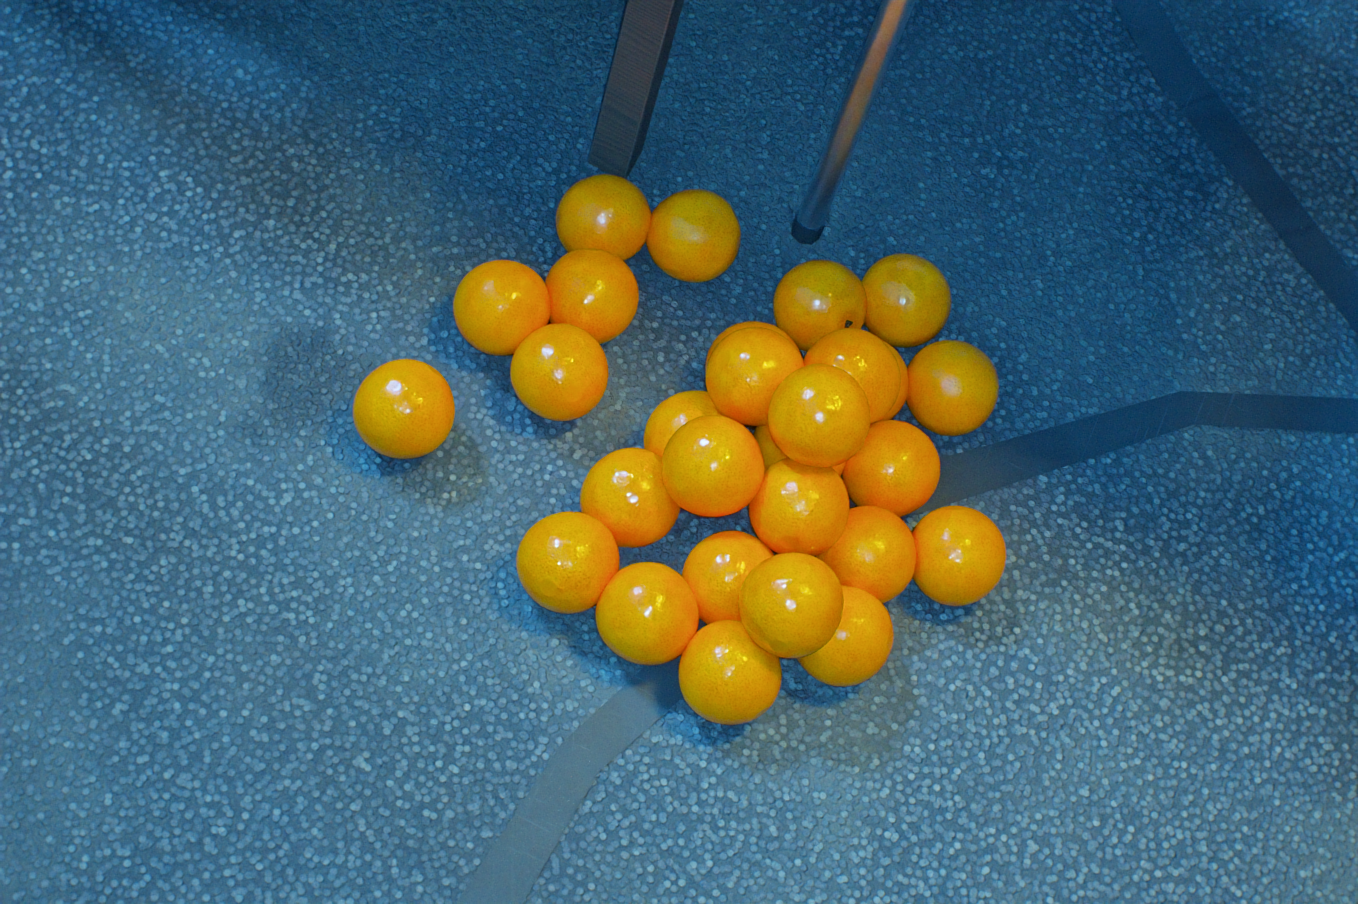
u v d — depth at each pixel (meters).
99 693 1.661
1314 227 2.042
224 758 1.655
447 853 1.650
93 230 1.834
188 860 1.617
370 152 1.912
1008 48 2.079
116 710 1.657
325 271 1.853
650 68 1.814
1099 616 1.828
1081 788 1.758
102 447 1.749
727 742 1.726
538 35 1.996
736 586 1.710
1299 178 2.067
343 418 1.795
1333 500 1.916
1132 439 1.908
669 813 1.692
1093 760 1.770
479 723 1.699
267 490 1.756
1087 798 1.755
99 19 1.927
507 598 1.749
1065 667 1.803
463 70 1.966
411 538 1.758
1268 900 1.741
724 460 1.700
